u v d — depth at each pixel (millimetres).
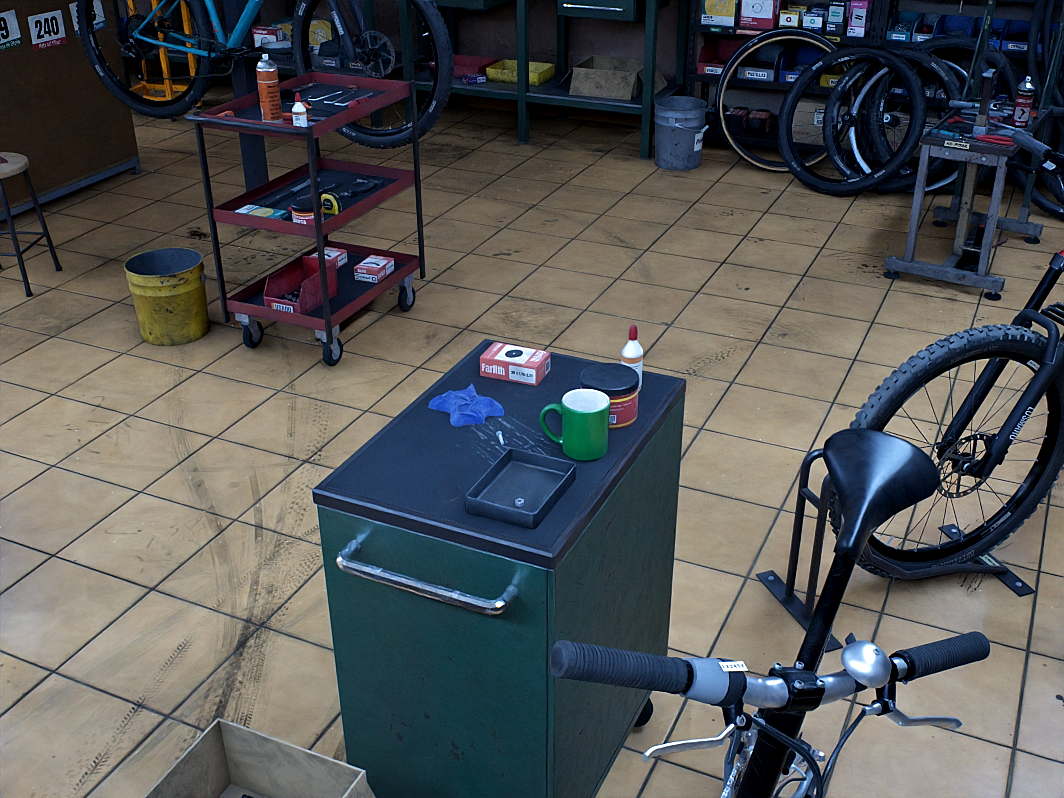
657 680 1052
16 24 5076
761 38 5714
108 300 4544
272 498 3301
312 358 4078
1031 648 2713
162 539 3129
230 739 1615
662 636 2395
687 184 5725
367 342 4187
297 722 2525
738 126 6127
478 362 2213
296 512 3238
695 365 4006
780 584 2926
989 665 2664
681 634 2771
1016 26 5552
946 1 5664
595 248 4979
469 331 4261
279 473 3417
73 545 3107
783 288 4585
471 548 1745
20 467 3457
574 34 6577
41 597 2913
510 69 6636
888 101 5938
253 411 3747
